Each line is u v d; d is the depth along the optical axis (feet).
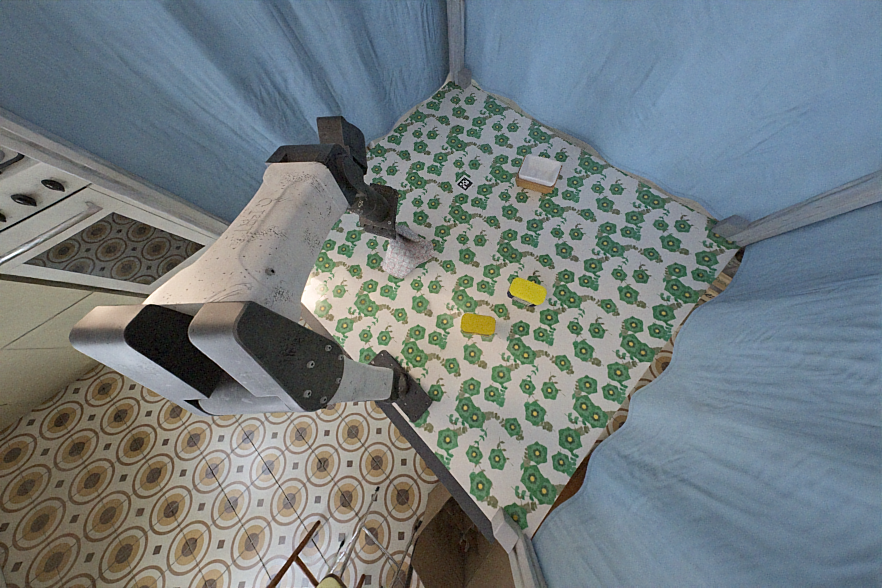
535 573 1.225
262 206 0.597
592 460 1.507
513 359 1.739
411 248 1.969
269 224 0.563
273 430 4.459
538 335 1.778
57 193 3.249
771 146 1.544
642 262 1.891
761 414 1.046
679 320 1.747
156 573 4.002
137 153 1.403
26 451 4.665
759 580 0.761
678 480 1.096
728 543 0.852
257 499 4.166
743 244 1.849
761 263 1.699
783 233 1.691
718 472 1.028
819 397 0.982
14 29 1.054
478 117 2.451
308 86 1.748
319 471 4.215
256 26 1.426
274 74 1.609
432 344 1.809
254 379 0.459
